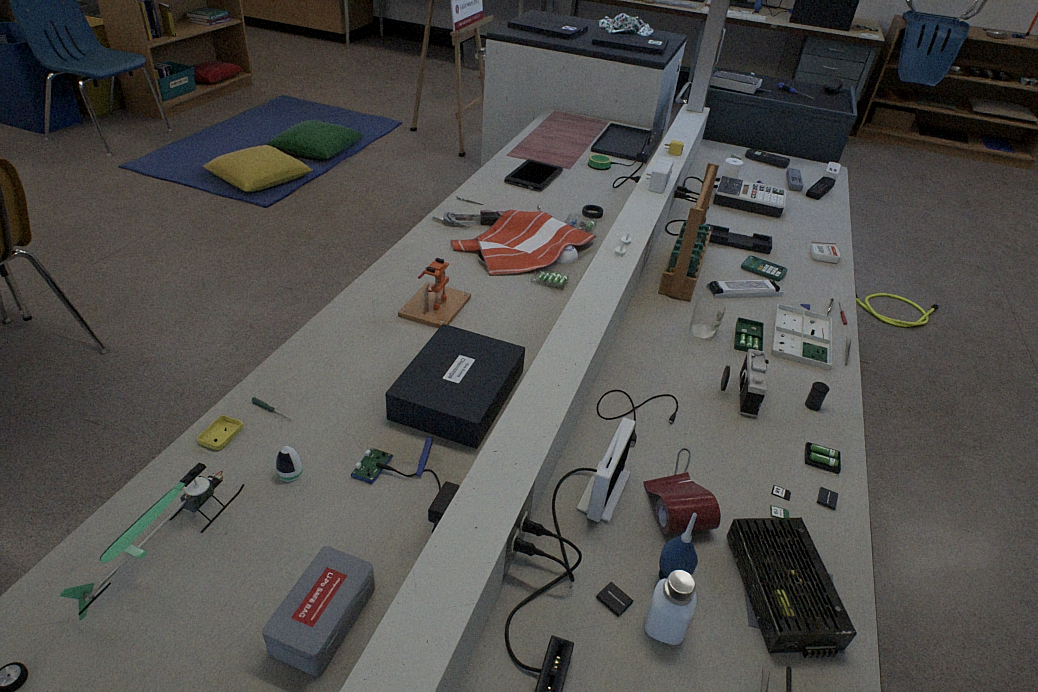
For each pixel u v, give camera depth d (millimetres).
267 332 2700
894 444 2462
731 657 963
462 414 1221
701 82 2477
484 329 1544
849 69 4693
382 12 6277
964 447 2478
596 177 2281
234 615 956
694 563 1011
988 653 1830
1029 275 3591
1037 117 4909
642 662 947
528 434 1118
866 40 4524
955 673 1777
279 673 897
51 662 885
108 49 3999
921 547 2098
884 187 4412
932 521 2185
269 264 3101
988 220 4120
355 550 1055
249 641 928
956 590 1983
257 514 1095
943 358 2919
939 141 4969
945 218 4094
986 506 2255
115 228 3249
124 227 3263
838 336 1633
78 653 897
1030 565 2076
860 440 1345
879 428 2525
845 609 981
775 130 2613
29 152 3841
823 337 1618
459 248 1812
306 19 6067
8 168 2045
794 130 2589
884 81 5241
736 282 1758
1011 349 3016
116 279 2912
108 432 2216
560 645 938
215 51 4988
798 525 1094
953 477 2351
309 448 1216
